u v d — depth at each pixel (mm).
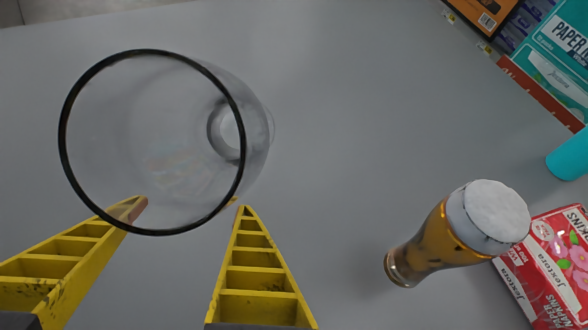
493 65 862
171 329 422
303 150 609
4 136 520
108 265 449
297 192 560
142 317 424
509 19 1115
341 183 585
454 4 1258
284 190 558
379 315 477
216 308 123
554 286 465
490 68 853
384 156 635
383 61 790
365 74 753
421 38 870
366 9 897
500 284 536
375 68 771
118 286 437
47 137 532
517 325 505
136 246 468
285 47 754
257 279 143
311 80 711
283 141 612
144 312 427
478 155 681
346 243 527
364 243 532
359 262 514
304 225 530
